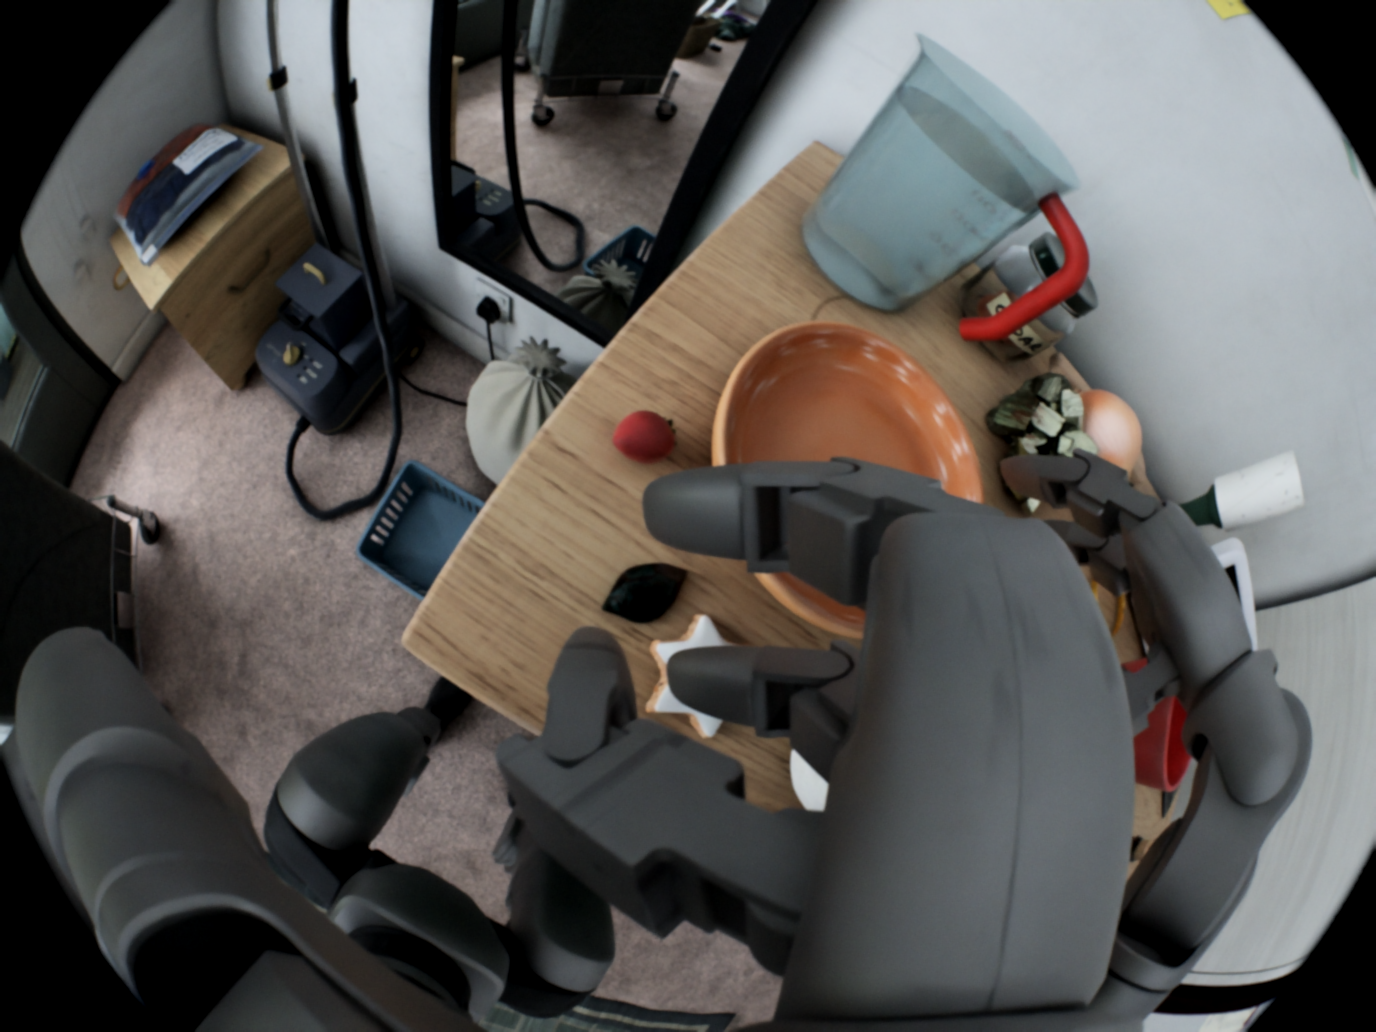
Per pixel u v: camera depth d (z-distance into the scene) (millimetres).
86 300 328
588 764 72
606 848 56
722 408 211
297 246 730
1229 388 275
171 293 434
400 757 380
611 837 58
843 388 261
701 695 151
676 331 244
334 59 227
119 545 496
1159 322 294
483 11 283
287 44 299
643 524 218
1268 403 242
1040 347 302
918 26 209
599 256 603
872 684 55
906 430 270
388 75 394
